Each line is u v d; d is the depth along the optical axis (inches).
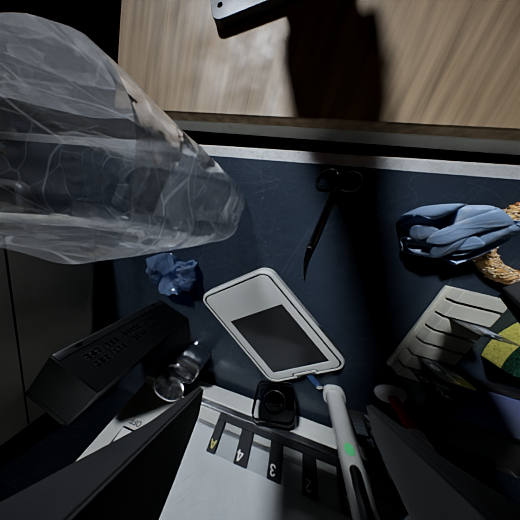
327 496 7.13
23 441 9.53
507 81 5.38
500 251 6.17
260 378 9.82
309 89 6.62
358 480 5.51
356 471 5.72
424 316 7.03
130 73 8.11
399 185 6.46
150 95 8.10
